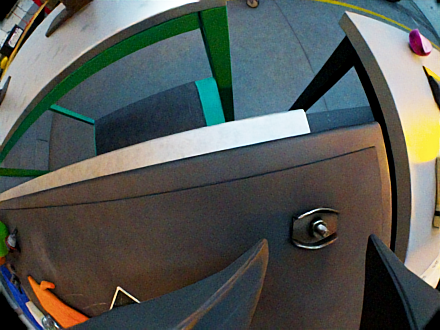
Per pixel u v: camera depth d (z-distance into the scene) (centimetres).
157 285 9.8
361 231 9.3
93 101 120.2
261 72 112.5
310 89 50.1
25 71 14.4
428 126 16.6
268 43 114.5
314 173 9.9
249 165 10.6
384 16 112.5
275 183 10.0
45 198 11.6
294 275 9.4
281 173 10.1
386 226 9.5
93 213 10.6
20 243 11.2
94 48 12.7
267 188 10.0
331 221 9.2
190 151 15.5
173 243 10.1
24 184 17.2
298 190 9.9
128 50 15.7
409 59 17.8
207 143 15.5
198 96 82.7
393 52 18.2
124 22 12.2
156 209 10.3
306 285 9.2
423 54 14.6
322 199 9.8
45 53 13.7
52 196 11.5
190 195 10.3
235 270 5.0
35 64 13.9
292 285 9.3
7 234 10.7
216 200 10.2
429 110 16.7
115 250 10.2
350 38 22.2
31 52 15.1
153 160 15.7
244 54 114.5
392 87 17.7
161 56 118.9
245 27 117.1
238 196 10.1
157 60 118.8
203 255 9.9
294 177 10.0
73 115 73.6
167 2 12.1
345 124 84.3
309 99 53.0
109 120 82.3
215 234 10.0
